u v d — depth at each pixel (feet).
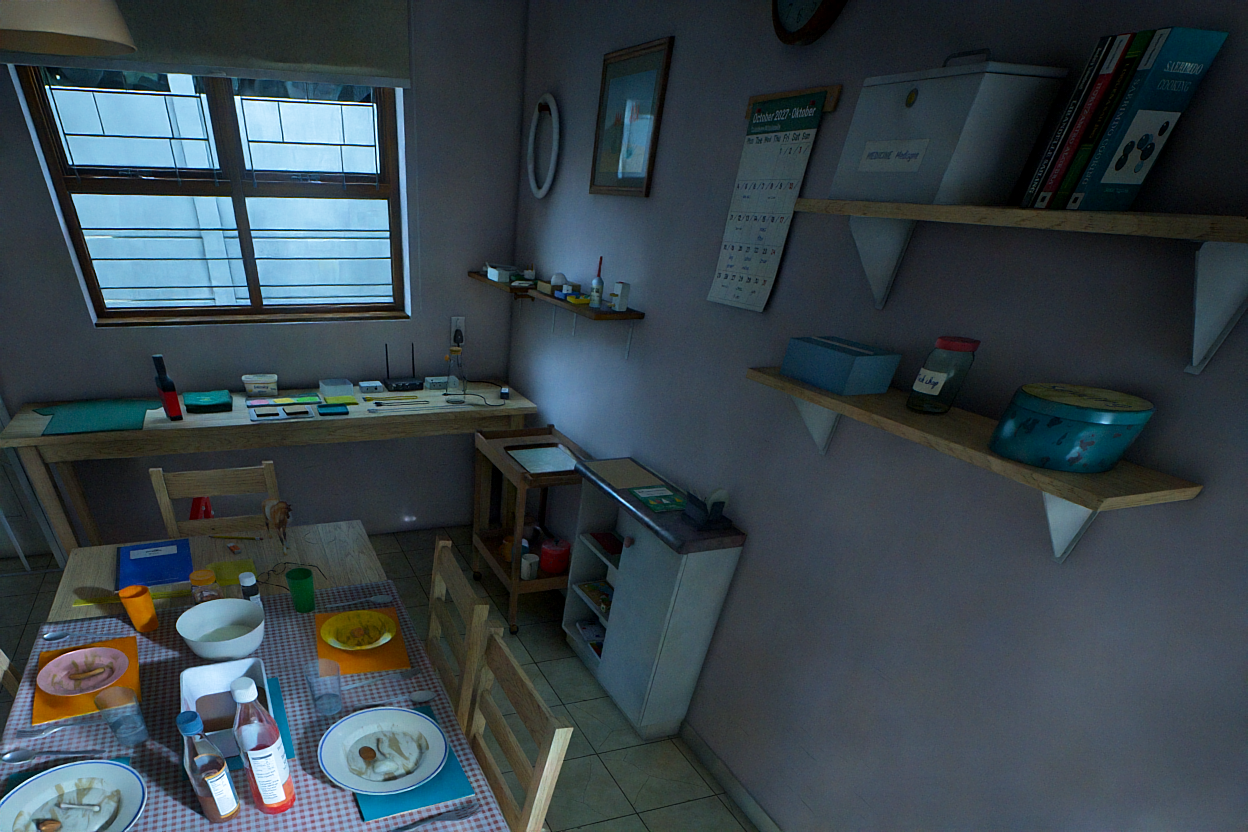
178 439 8.948
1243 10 2.770
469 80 8.566
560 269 8.772
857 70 4.399
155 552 6.058
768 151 5.175
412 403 9.887
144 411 9.206
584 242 8.071
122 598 4.810
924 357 4.344
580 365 8.760
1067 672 3.896
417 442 11.541
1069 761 3.980
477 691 4.593
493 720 4.435
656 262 6.816
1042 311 3.664
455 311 10.332
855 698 5.444
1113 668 3.672
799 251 5.116
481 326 10.589
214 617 4.922
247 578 5.017
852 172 3.925
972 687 4.470
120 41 2.479
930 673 4.749
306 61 7.974
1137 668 3.566
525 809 4.008
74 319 9.008
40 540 11.313
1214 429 3.100
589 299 7.588
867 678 5.288
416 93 8.498
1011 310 3.808
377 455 11.486
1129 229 2.748
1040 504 3.860
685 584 6.491
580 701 8.614
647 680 7.348
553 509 10.499
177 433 8.723
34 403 9.445
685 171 6.147
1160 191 3.118
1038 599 3.970
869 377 4.338
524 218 9.487
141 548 6.115
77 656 4.647
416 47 8.213
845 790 5.745
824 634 5.628
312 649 4.910
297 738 4.135
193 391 10.004
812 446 5.362
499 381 11.072
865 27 4.293
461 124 8.838
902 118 3.589
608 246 7.594
